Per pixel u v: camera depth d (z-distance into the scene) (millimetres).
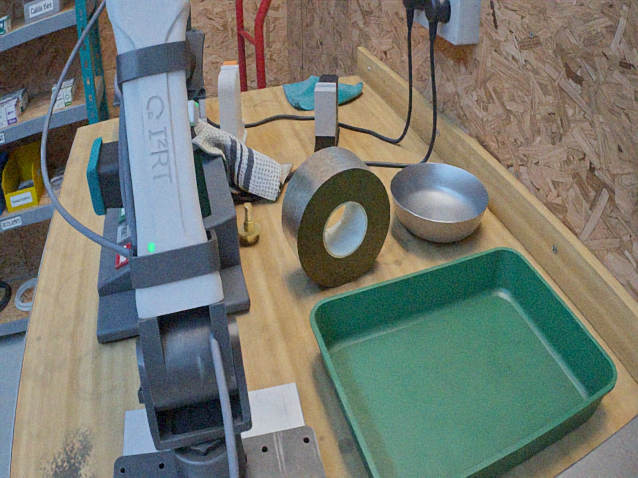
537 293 571
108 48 1800
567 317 522
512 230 729
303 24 1774
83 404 493
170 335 349
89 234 406
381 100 1136
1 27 1359
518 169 726
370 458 397
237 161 765
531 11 632
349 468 449
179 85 333
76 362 539
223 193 667
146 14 318
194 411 382
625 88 488
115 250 393
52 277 659
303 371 541
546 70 626
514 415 479
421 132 978
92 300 625
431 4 758
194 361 348
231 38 1962
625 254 527
